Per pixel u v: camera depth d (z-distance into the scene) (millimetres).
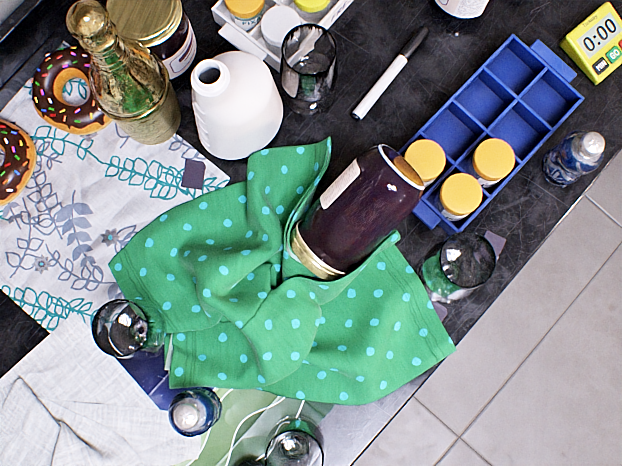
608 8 863
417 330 833
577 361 1686
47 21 855
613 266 1716
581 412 1671
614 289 1709
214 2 889
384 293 827
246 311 774
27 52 867
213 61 674
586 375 1682
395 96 875
